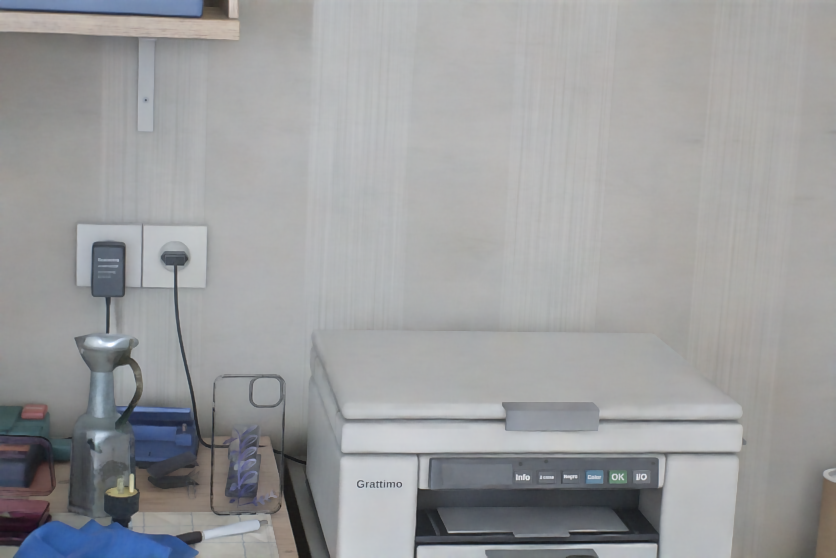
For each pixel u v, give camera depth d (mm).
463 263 2245
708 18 2228
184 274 2178
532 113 2217
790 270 2321
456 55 2185
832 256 2326
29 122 2118
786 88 2265
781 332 2338
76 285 2161
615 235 2270
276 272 2208
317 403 1993
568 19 2199
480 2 2176
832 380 2365
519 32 2192
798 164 2290
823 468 2391
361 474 1773
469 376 1892
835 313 2345
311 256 2211
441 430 1777
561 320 2283
